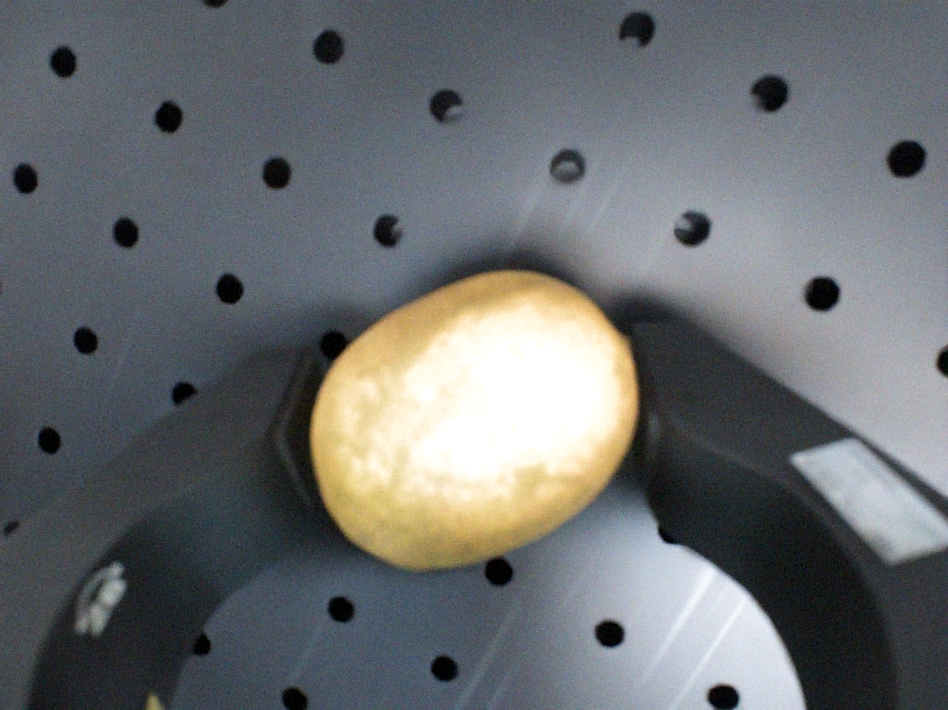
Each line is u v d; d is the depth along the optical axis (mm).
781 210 103
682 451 73
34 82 120
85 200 122
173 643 76
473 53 107
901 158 105
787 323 105
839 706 58
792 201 102
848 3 97
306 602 127
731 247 105
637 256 107
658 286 108
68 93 120
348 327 117
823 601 62
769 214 103
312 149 114
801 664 68
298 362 91
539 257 110
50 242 125
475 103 108
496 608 121
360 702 129
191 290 121
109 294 124
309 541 125
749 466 66
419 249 113
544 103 106
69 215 123
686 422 72
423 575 122
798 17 98
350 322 117
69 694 58
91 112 119
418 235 113
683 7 101
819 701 64
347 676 128
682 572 114
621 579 116
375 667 127
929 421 104
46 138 122
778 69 100
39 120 121
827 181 101
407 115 110
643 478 84
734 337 107
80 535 67
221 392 86
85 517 69
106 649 65
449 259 113
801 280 104
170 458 75
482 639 122
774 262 104
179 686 135
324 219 115
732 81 101
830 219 102
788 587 68
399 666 126
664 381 78
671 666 117
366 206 114
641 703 119
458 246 112
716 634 115
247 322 121
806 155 101
